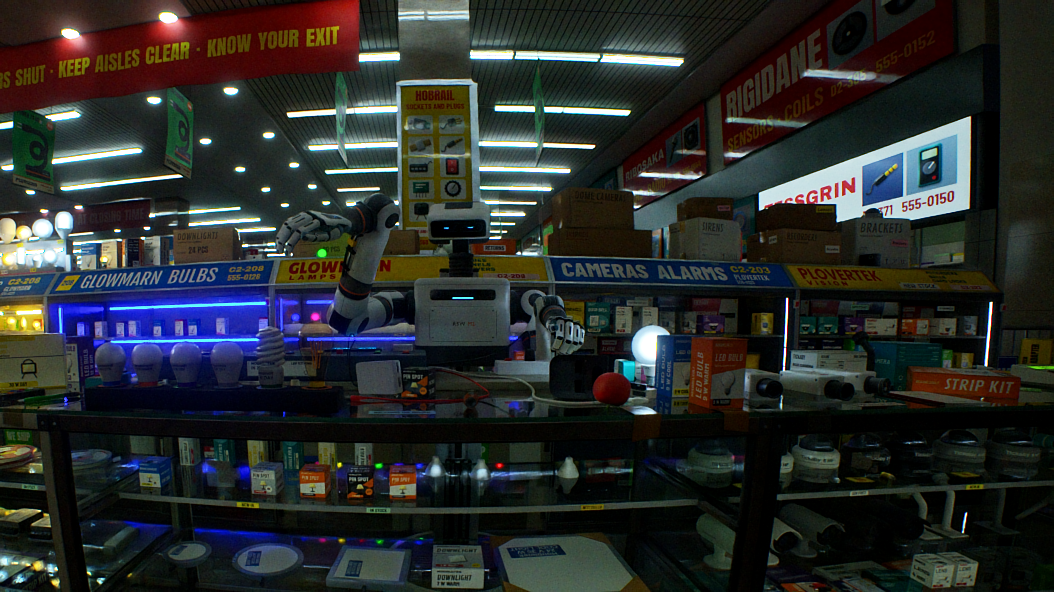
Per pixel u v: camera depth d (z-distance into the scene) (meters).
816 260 2.280
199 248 2.519
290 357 1.095
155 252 2.572
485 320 1.462
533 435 0.765
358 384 1.025
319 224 0.890
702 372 0.801
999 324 2.036
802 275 2.159
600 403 0.861
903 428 0.718
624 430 0.754
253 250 2.618
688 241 2.386
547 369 1.176
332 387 0.856
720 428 0.742
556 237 2.428
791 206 2.296
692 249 2.360
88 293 2.353
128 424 0.811
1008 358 2.611
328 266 2.334
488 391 1.006
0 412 0.830
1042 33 2.714
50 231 2.680
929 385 0.863
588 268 2.242
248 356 1.102
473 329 1.467
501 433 0.768
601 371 0.927
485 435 0.770
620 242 2.343
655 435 0.750
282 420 0.792
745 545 0.757
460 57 4.992
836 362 1.049
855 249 2.283
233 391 0.833
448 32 4.973
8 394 0.917
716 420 0.742
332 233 0.910
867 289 2.082
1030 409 0.698
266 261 2.385
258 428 0.794
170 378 1.119
